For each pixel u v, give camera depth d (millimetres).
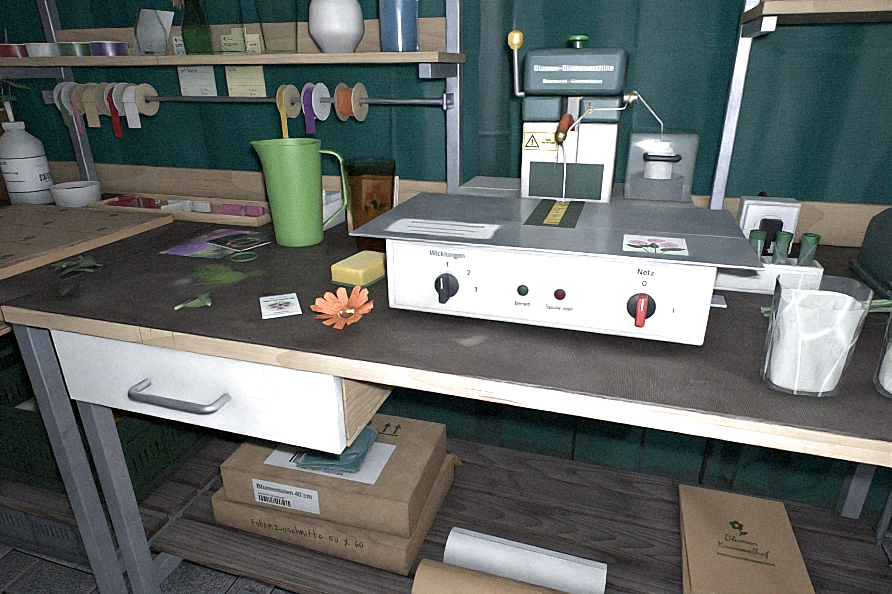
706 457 1396
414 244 760
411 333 760
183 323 794
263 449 1234
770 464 1580
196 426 1473
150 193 1591
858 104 1237
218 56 1141
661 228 777
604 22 1308
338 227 1273
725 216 838
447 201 943
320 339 744
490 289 750
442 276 743
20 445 1321
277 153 1052
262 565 1141
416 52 1020
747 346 719
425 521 1191
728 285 895
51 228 1205
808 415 576
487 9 1387
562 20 1345
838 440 549
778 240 862
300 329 773
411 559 1129
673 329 695
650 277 680
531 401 638
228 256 1079
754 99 1293
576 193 935
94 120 1417
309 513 1162
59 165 1656
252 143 1082
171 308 844
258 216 1281
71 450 1044
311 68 1554
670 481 1366
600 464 1736
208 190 1528
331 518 1150
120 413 1508
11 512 1526
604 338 743
